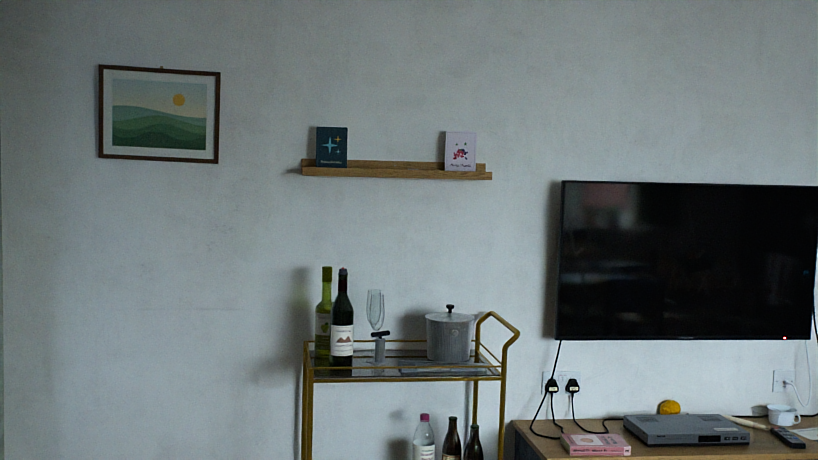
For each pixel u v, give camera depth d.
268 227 3.047
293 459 3.143
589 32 3.152
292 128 3.026
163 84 2.920
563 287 3.122
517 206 3.176
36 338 2.967
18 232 2.924
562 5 3.127
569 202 3.094
